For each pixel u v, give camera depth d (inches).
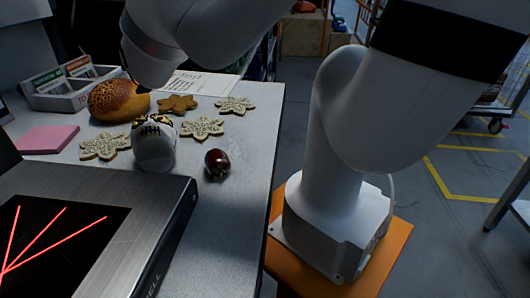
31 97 21.71
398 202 62.70
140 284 9.12
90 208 11.59
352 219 14.10
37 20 27.61
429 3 5.65
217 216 13.45
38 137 18.34
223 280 10.77
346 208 14.14
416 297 44.94
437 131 7.13
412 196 64.37
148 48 10.68
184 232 12.63
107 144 17.73
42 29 28.24
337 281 14.17
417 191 65.80
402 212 60.21
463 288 46.30
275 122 21.34
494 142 84.26
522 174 48.08
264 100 24.64
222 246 12.05
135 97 20.60
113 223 10.95
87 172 13.54
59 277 9.07
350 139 7.83
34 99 21.77
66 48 32.44
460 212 60.44
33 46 27.42
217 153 15.55
